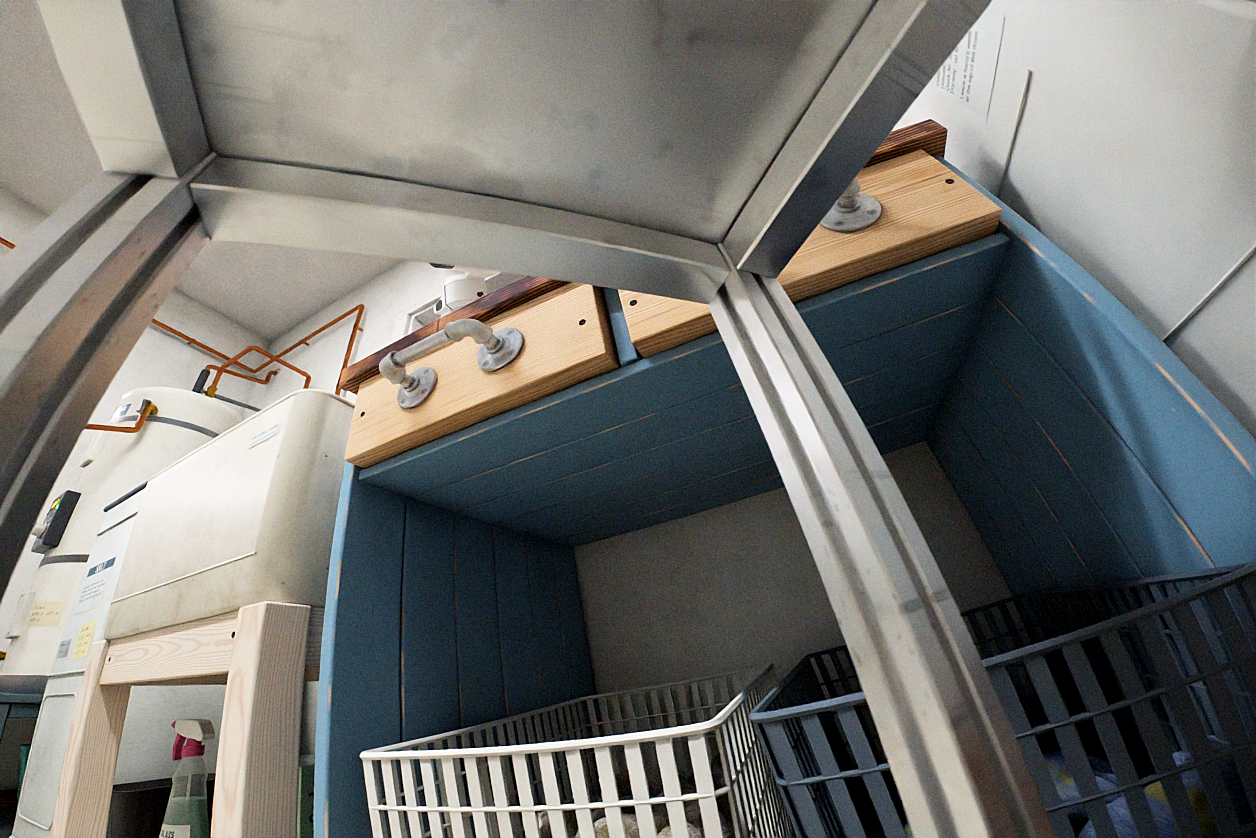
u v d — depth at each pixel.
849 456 0.216
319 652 0.462
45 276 0.119
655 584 0.908
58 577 0.941
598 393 0.470
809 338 0.275
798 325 0.280
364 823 0.342
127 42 0.115
